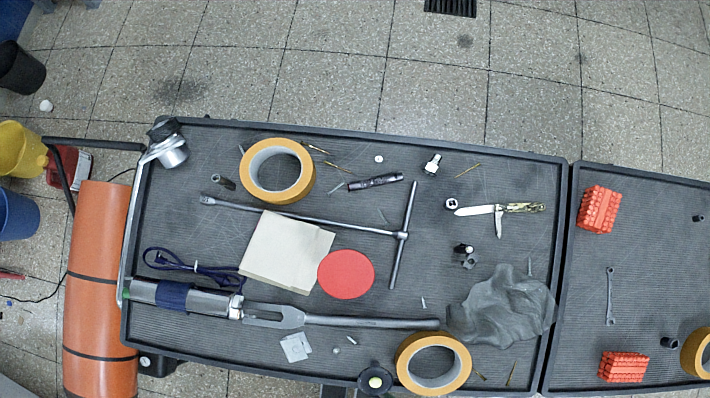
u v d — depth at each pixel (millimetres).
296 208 729
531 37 1769
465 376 638
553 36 1771
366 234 722
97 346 1104
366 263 621
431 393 636
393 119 1718
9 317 1609
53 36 1809
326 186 733
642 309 697
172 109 1735
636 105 1724
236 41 1776
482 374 687
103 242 1145
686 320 691
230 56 1765
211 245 721
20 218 1509
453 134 1708
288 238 713
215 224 726
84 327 1101
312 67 1753
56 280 1636
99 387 1089
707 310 693
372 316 703
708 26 1794
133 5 1819
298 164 739
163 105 1738
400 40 1767
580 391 667
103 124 1731
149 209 731
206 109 1732
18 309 1615
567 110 1720
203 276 714
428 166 709
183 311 665
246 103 1733
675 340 651
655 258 710
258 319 694
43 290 1629
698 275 703
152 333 700
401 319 686
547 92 1732
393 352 694
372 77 1744
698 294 698
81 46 1793
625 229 718
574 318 698
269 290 710
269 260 708
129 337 698
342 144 743
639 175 720
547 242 717
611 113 1719
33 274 1639
